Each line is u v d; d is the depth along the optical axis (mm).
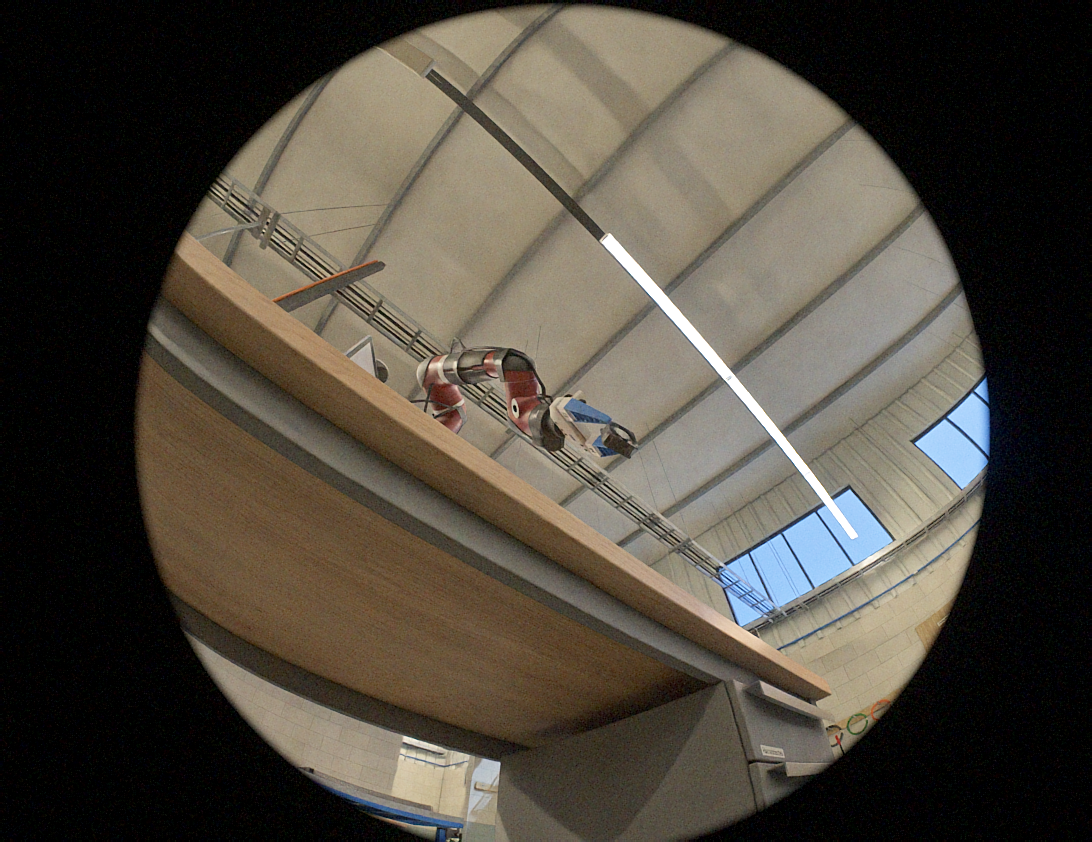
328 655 633
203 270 280
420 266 4071
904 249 3643
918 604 3399
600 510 6123
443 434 394
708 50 2908
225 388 288
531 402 871
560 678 658
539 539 448
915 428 4539
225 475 396
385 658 627
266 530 446
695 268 4004
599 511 6135
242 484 403
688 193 3677
